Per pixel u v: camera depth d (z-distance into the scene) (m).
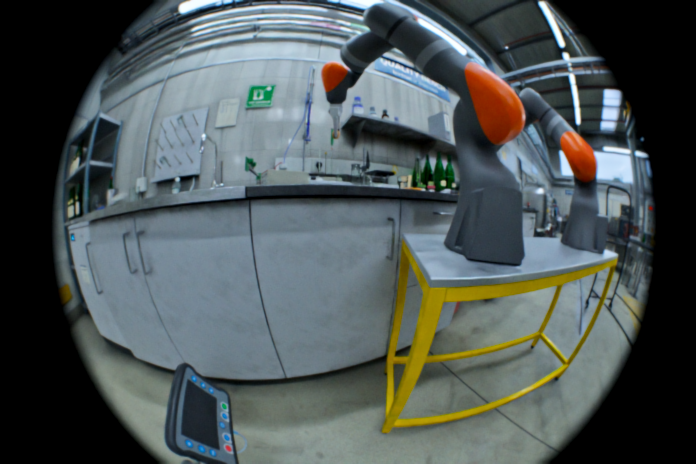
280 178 0.477
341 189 0.483
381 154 1.259
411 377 0.276
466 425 0.298
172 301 0.351
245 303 0.463
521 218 0.231
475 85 0.234
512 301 1.123
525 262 0.254
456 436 0.263
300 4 0.639
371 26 0.257
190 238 0.371
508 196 0.242
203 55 0.539
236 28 0.511
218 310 0.428
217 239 0.408
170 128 0.613
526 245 0.385
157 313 0.317
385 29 0.249
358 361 0.676
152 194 0.656
